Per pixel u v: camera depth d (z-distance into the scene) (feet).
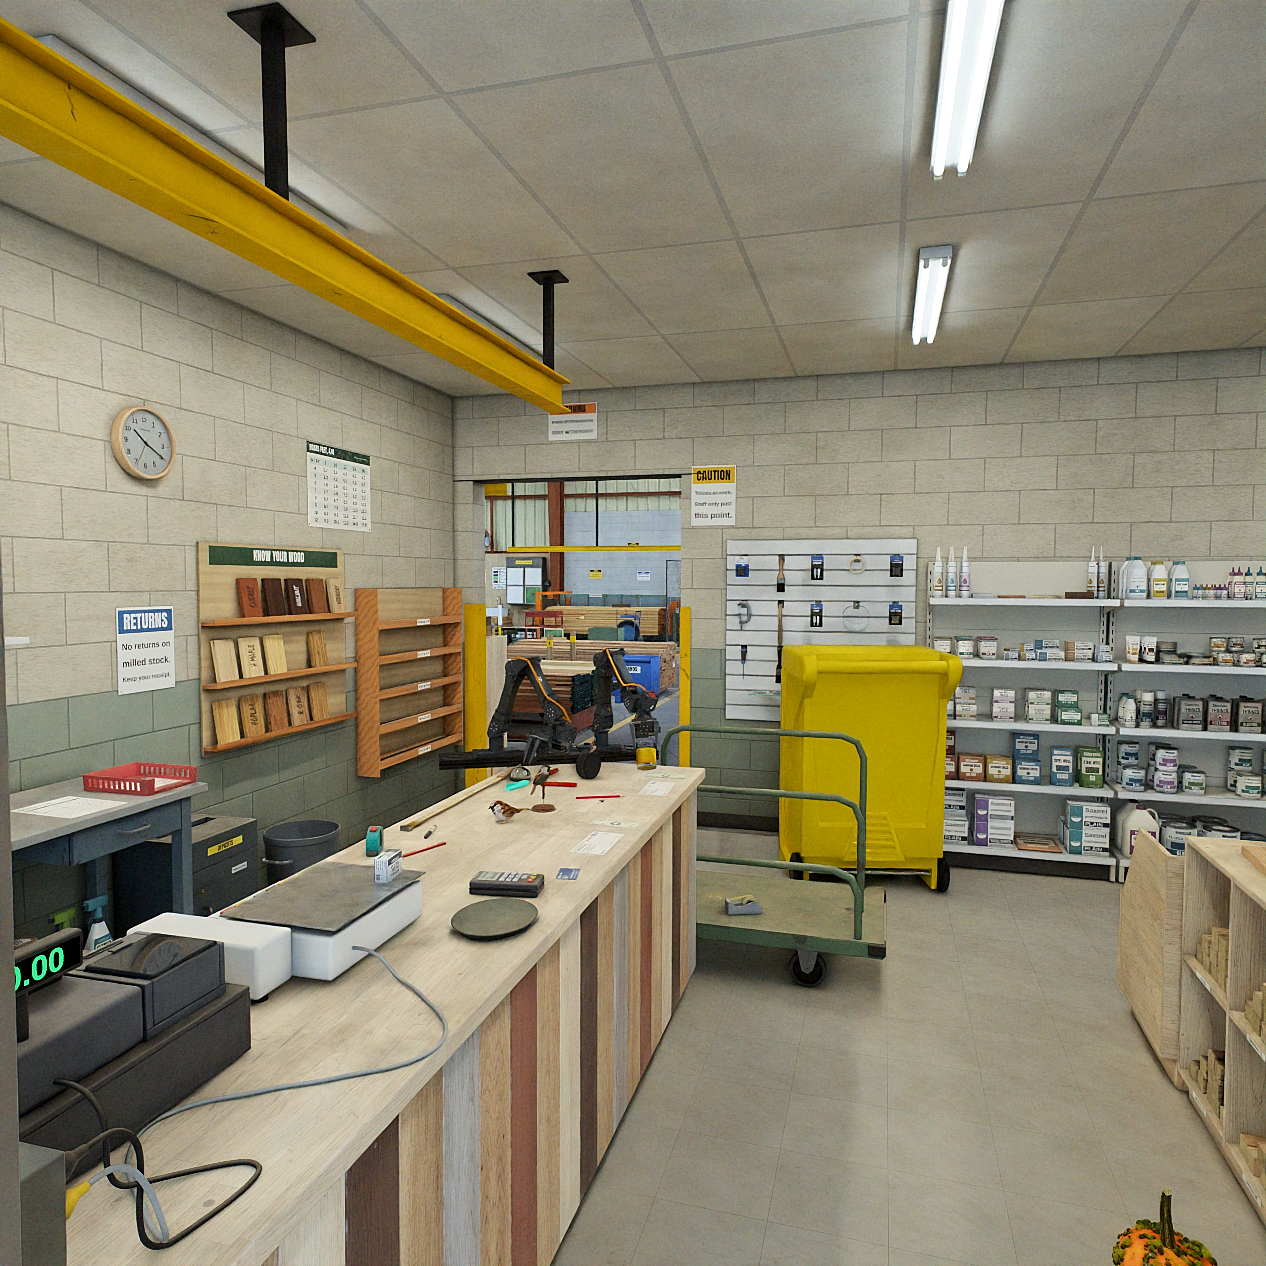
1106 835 16.318
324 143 8.853
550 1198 6.725
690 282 12.885
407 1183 4.666
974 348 16.516
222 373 13.780
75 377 11.318
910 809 15.535
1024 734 17.220
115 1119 3.871
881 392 18.340
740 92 7.896
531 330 15.385
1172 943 9.640
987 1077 9.898
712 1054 10.330
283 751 15.333
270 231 6.977
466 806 9.748
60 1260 2.780
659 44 7.199
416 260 12.051
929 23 6.934
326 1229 3.988
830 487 18.723
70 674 11.320
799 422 18.831
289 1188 3.655
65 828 9.245
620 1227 7.590
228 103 8.134
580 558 81.958
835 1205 7.869
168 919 5.575
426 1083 4.837
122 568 12.050
